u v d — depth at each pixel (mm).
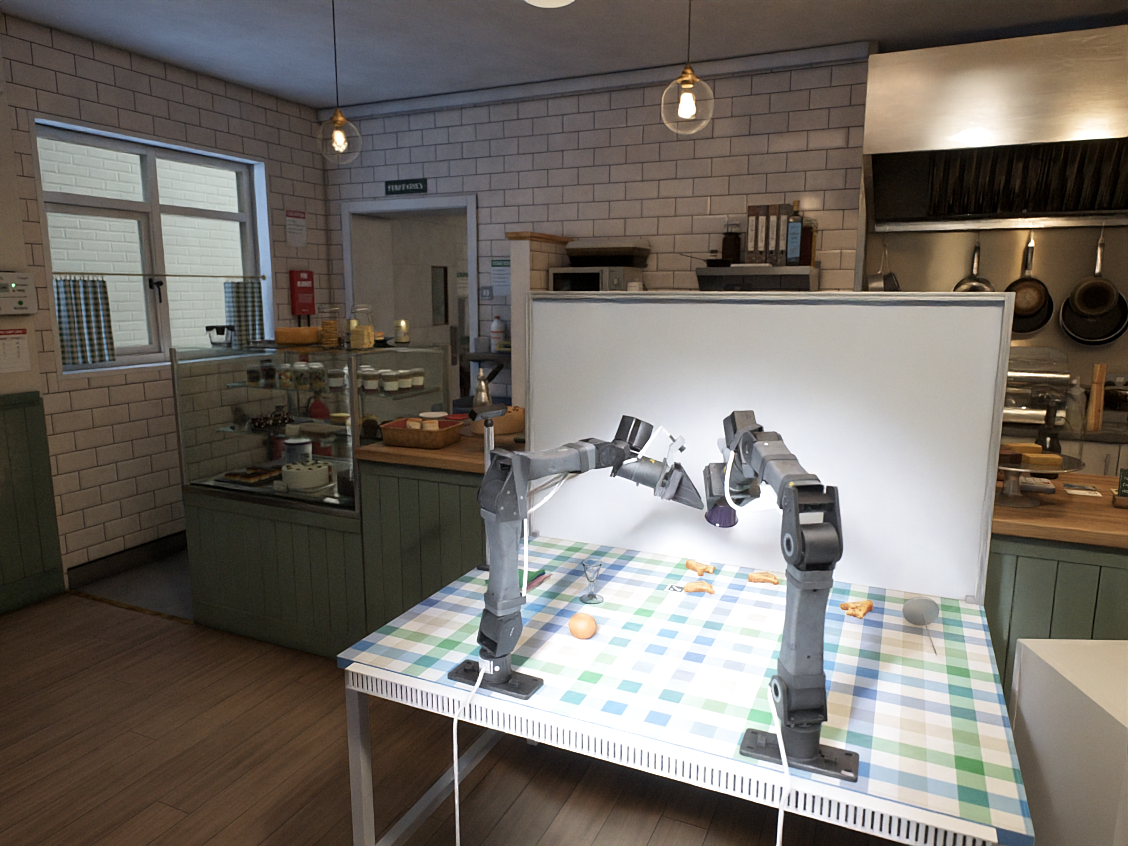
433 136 4873
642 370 2182
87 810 2211
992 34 3643
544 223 4644
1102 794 1375
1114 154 3438
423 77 4393
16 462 3571
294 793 2287
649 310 2145
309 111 5113
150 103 4059
